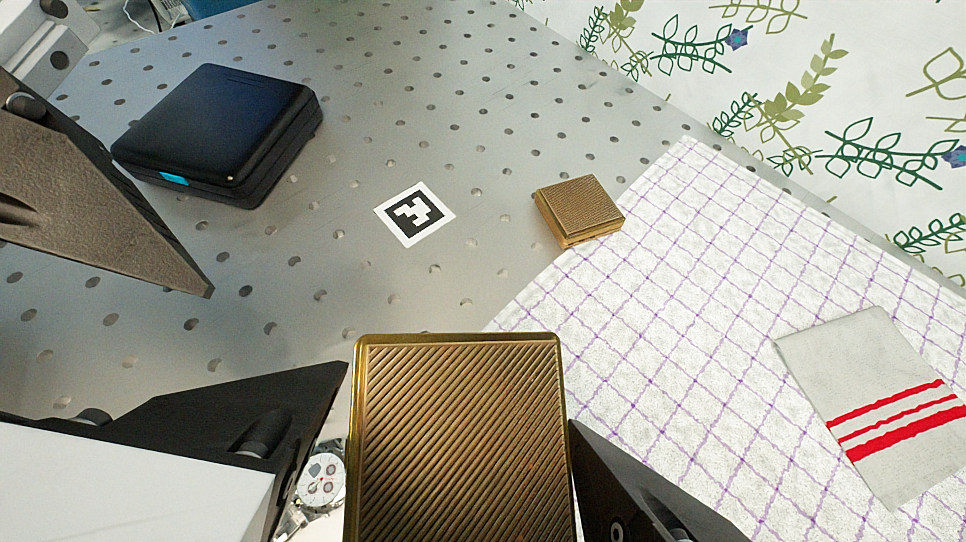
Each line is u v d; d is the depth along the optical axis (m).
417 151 0.475
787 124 0.460
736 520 0.294
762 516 0.297
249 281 0.372
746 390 0.346
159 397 0.080
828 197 0.472
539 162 0.479
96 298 0.354
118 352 0.331
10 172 0.099
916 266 0.435
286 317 0.356
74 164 0.106
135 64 0.523
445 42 0.597
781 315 0.387
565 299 0.381
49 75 0.120
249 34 0.574
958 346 0.383
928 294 0.412
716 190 0.469
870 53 0.373
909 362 0.365
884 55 0.367
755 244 0.431
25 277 0.360
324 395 0.103
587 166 0.481
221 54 0.546
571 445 0.139
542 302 0.377
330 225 0.411
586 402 0.332
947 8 0.324
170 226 0.398
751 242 0.432
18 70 0.115
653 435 0.322
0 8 0.113
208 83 0.440
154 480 0.059
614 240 0.421
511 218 0.432
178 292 0.362
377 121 0.497
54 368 0.321
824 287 0.408
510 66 0.583
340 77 0.537
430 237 0.412
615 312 0.377
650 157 0.496
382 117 0.502
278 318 0.355
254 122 0.414
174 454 0.066
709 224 0.441
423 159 0.469
